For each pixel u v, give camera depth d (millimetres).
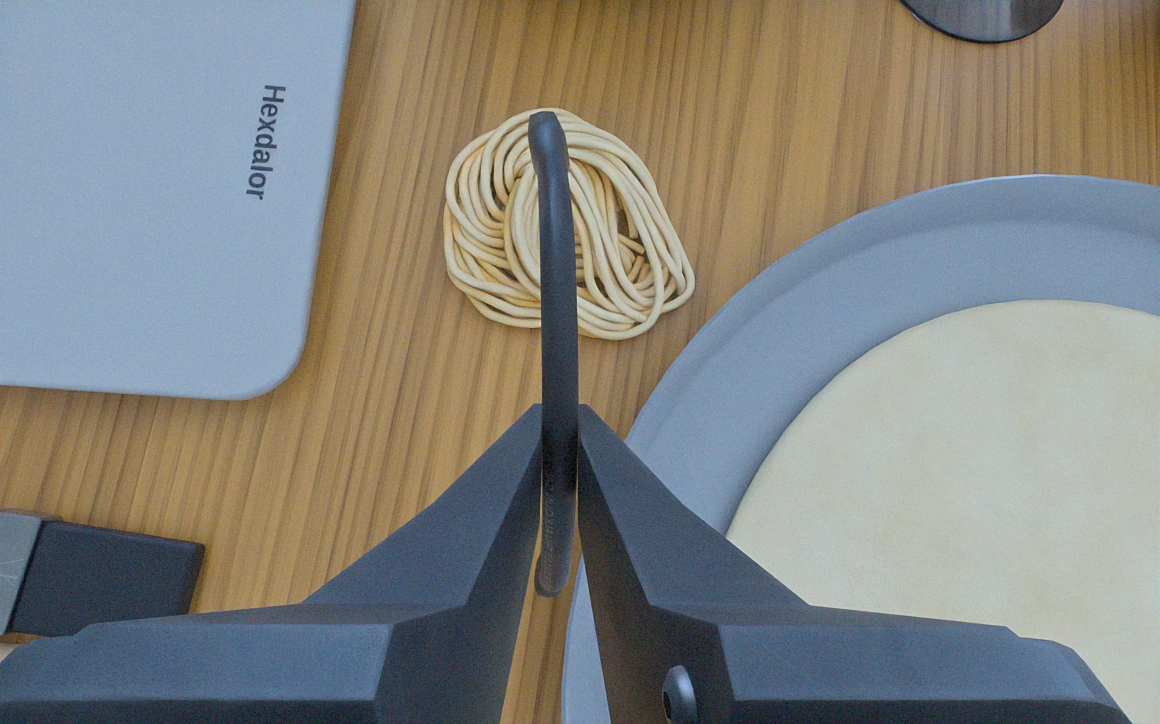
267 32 228
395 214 238
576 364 114
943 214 242
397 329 231
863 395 226
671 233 236
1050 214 249
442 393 228
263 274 213
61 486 214
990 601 217
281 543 215
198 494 216
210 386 205
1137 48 273
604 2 259
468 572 75
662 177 248
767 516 217
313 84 225
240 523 216
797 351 236
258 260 213
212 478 217
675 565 78
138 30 224
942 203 236
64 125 217
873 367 228
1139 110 268
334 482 220
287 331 210
